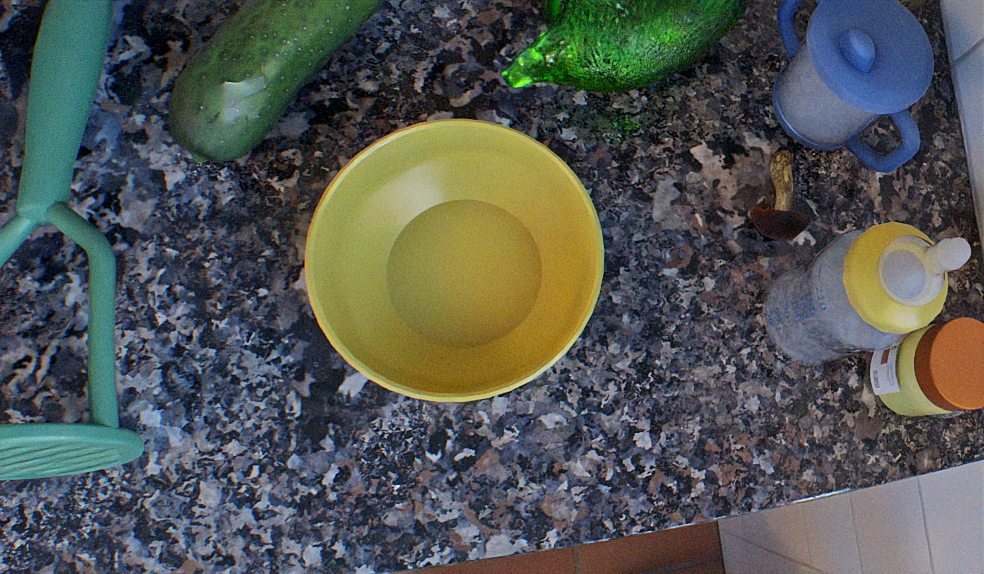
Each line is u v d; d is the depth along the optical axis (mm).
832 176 442
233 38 222
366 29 296
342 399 254
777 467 369
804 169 432
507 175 305
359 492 248
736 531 1044
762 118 424
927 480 566
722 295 379
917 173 483
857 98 365
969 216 500
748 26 435
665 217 371
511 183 307
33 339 176
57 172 177
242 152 234
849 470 393
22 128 186
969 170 515
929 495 564
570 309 304
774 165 406
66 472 171
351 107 284
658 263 362
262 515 220
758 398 374
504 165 303
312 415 244
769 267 400
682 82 398
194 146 215
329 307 231
